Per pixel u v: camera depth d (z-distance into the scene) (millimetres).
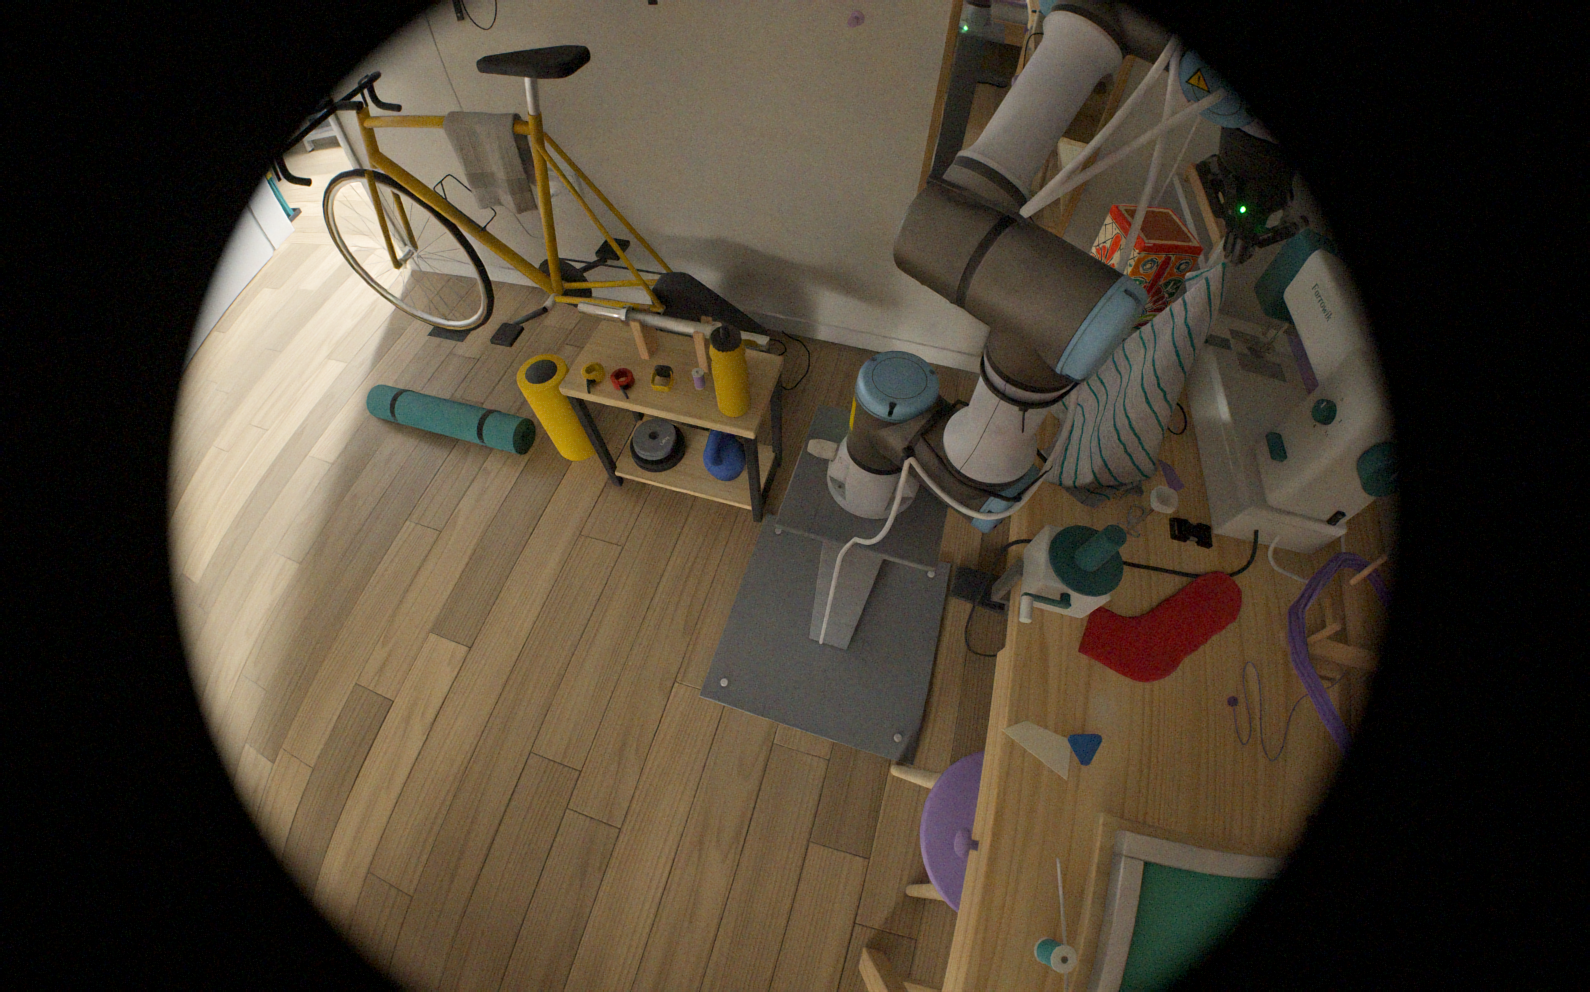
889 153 1295
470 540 1523
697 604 1430
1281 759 555
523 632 1392
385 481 1624
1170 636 628
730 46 1163
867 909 1090
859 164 1342
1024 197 354
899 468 653
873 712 1283
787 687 1313
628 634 1391
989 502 527
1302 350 863
